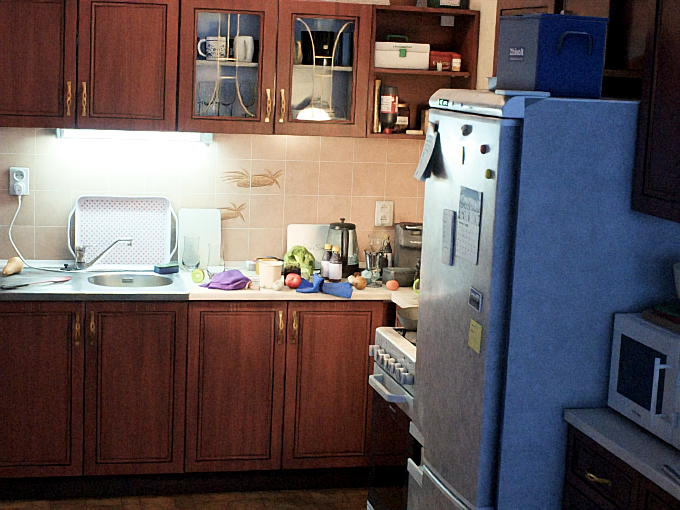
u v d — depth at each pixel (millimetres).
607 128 3127
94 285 4896
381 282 5241
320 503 4982
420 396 3666
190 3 4922
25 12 4785
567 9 3653
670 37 2976
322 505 4961
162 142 5294
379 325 5058
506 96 3099
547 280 3155
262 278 4983
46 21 4809
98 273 5168
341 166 5497
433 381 3530
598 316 3205
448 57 5376
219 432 4975
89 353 4794
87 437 4844
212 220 5378
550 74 3157
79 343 4779
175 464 4947
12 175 5157
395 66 5232
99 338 4798
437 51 5365
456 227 3344
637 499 2842
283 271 5404
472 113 3358
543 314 3167
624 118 3134
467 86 5323
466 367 3270
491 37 5106
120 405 4862
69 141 5201
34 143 5168
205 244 5363
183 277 5144
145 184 5305
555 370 3200
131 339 4830
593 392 3237
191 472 5011
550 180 3113
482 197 3168
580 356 3211
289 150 5430
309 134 5122
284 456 5051
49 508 4782
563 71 3165
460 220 3308
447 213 3399
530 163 3093
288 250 5473
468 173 3258
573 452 3190
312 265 5242
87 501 4878
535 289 3151
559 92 3171
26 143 5160
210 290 4883
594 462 3077
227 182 5388
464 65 5362
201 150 5339
